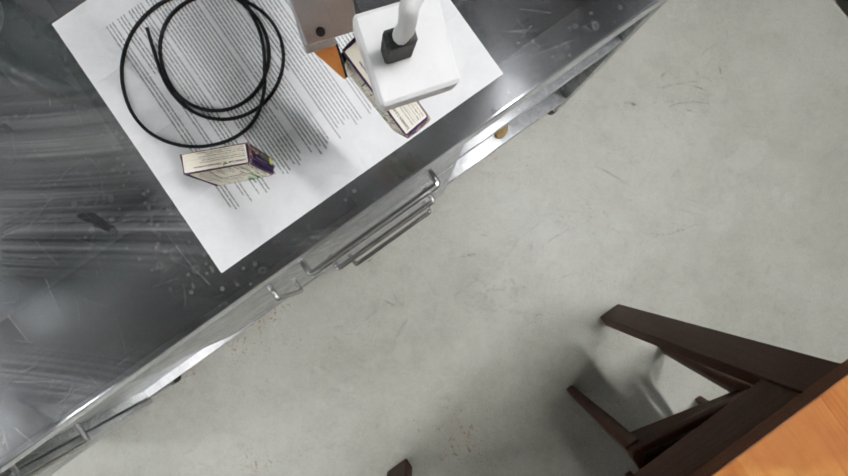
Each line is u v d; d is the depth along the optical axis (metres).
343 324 1.390
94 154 0.525
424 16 0.146
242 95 0.526
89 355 0.515
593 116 1.416
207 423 1.378
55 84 0.528
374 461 1.373
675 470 0.680
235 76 0.527
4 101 0.527
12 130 0.526
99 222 0.522
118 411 1.091
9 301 0.518
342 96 0.526
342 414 1.379
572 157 1.411
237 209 0.521
